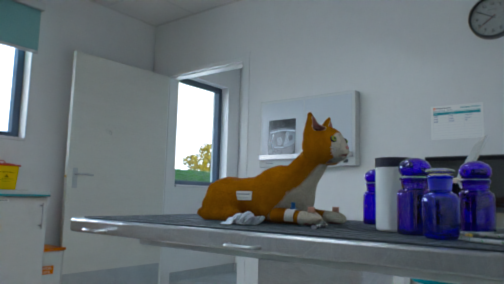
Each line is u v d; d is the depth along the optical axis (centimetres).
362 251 67.5
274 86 356.0
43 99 357.9
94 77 370.7
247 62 374.9
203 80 508.1
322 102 319.3
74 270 347.9
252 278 348.4
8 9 336.7
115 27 416.0
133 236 99.8
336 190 313.6
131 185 392.5
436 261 61.1
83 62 363.9
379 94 302.3
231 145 538.9
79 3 387.8
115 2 400.1
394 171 86.1
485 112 261.7
